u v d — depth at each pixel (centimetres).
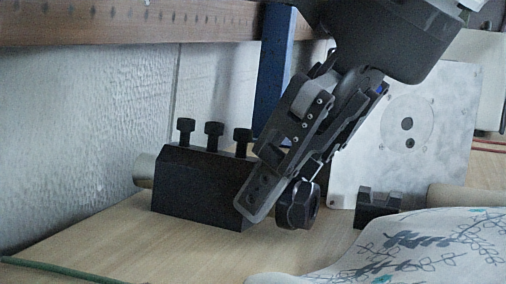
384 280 34.6
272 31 76.8
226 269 38.9
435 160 56.4
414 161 55.8
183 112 66.0
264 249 43.0
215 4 61.9
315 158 48.9
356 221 49.4
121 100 52.6
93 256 38.4
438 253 35.9
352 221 51.5
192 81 67.0
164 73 60.0
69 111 45.3
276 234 46.2
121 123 53.2
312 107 38.5
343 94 40.6
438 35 39.8
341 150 50.9
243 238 44.6
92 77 47.6
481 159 85.4
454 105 56.0
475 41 102.1
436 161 56.5
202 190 46.2
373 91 44.9
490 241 37.0
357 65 40.2
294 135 39.5
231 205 45.5
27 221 42.5
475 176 74.2
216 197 45.9
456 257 35.4
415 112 55.0
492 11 311.3
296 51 112.3
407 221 41.3
